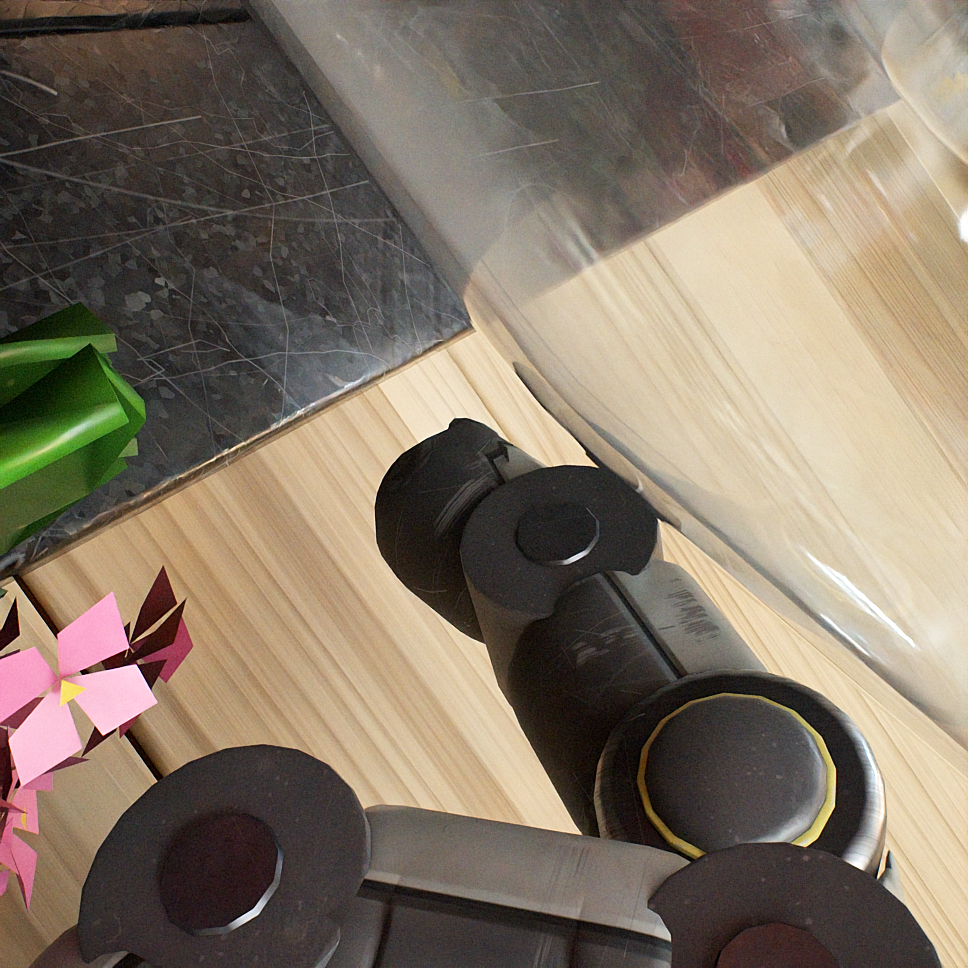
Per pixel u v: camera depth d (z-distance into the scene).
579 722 0.129
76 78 0.225
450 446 0.164
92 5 0.229
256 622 0.209
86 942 0.086
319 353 0.236
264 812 0.091
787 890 0.080
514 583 0.142
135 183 0.222
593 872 0.084
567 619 0.136
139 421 0.068
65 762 0.079
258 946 0.083
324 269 0.250
